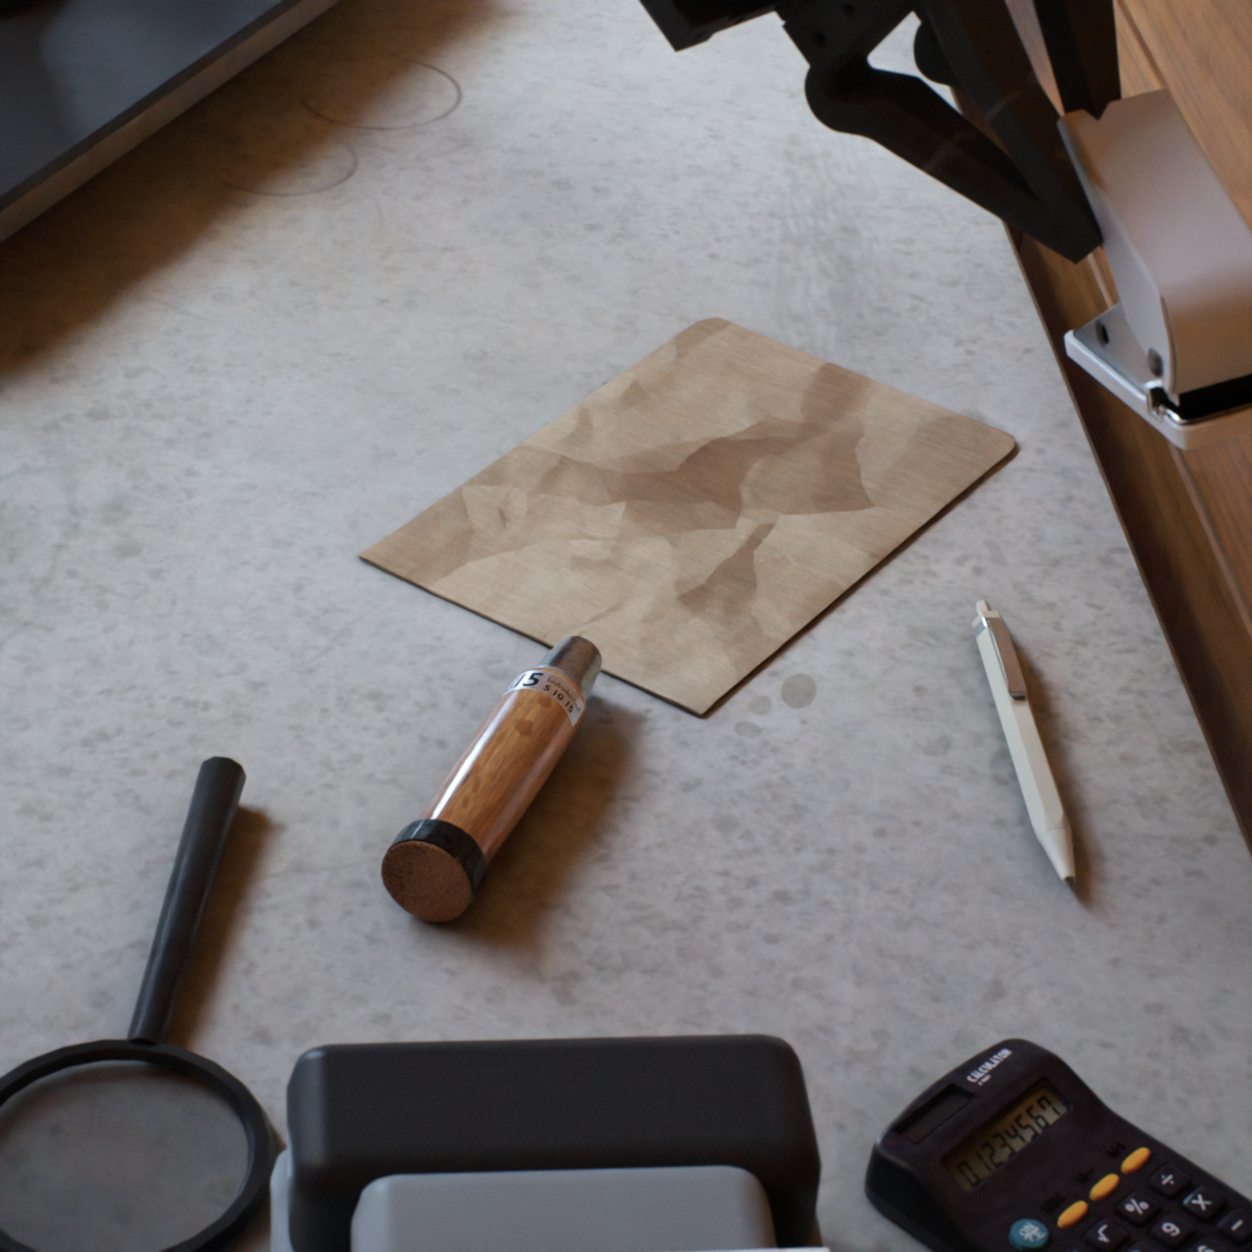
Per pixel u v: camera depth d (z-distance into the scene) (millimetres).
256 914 871
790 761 941
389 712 949
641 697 962
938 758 946
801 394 1109
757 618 996
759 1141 716
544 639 981
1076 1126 801
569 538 1027
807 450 1079
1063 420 1108
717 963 865
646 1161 710
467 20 1347
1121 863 910
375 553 1014
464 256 1180
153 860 887
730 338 1137
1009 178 752
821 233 1210
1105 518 1058
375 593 999
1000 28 736
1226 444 1011
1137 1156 794
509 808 885
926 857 908
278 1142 800
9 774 915
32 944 856
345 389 1098
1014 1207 779
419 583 1002
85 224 1183
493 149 1252
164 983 829
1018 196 752
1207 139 1029
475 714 951
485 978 855
